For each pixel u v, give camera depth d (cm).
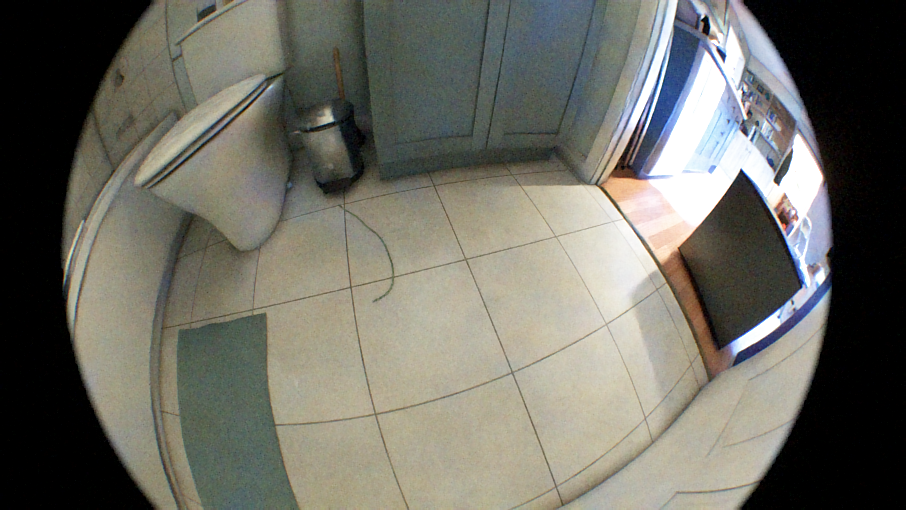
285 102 73.6
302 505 24.8
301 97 75.3
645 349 49.3
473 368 47.7
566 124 74.8
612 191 87.5
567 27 43.7
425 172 82.7
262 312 49.9
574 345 50.9
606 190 87.3
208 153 28.4
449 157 80.6
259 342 45.0
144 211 33.8
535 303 57.0
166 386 28.7
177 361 34.9
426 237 66.5
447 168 84.3
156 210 40.9
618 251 68.5
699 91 49.6
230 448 27.4
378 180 79.4
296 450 33.0
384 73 46.9
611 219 77.0
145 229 34.7
